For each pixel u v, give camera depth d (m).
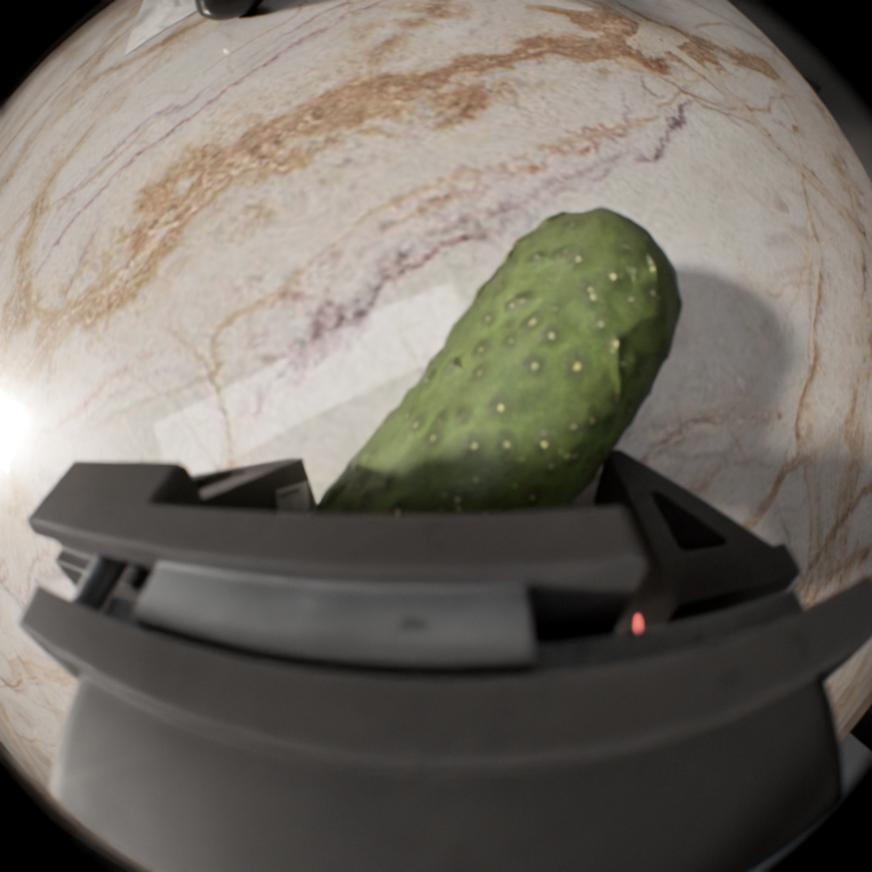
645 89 0.111
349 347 0.116
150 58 0.099
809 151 0.114
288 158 0.111
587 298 0.071
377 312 0.116
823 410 0.124
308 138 0.110
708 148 0.114
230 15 0.090
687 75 0.110
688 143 0.114
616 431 0.079
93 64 0.092
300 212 0.113
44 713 0.124
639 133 0.113
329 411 0.118
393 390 0.118
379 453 0.086
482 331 0.083
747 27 0.102
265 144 0.110
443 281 0.116
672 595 0.054
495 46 0.109
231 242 0.112
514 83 0.111
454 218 0.115
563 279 0.073
